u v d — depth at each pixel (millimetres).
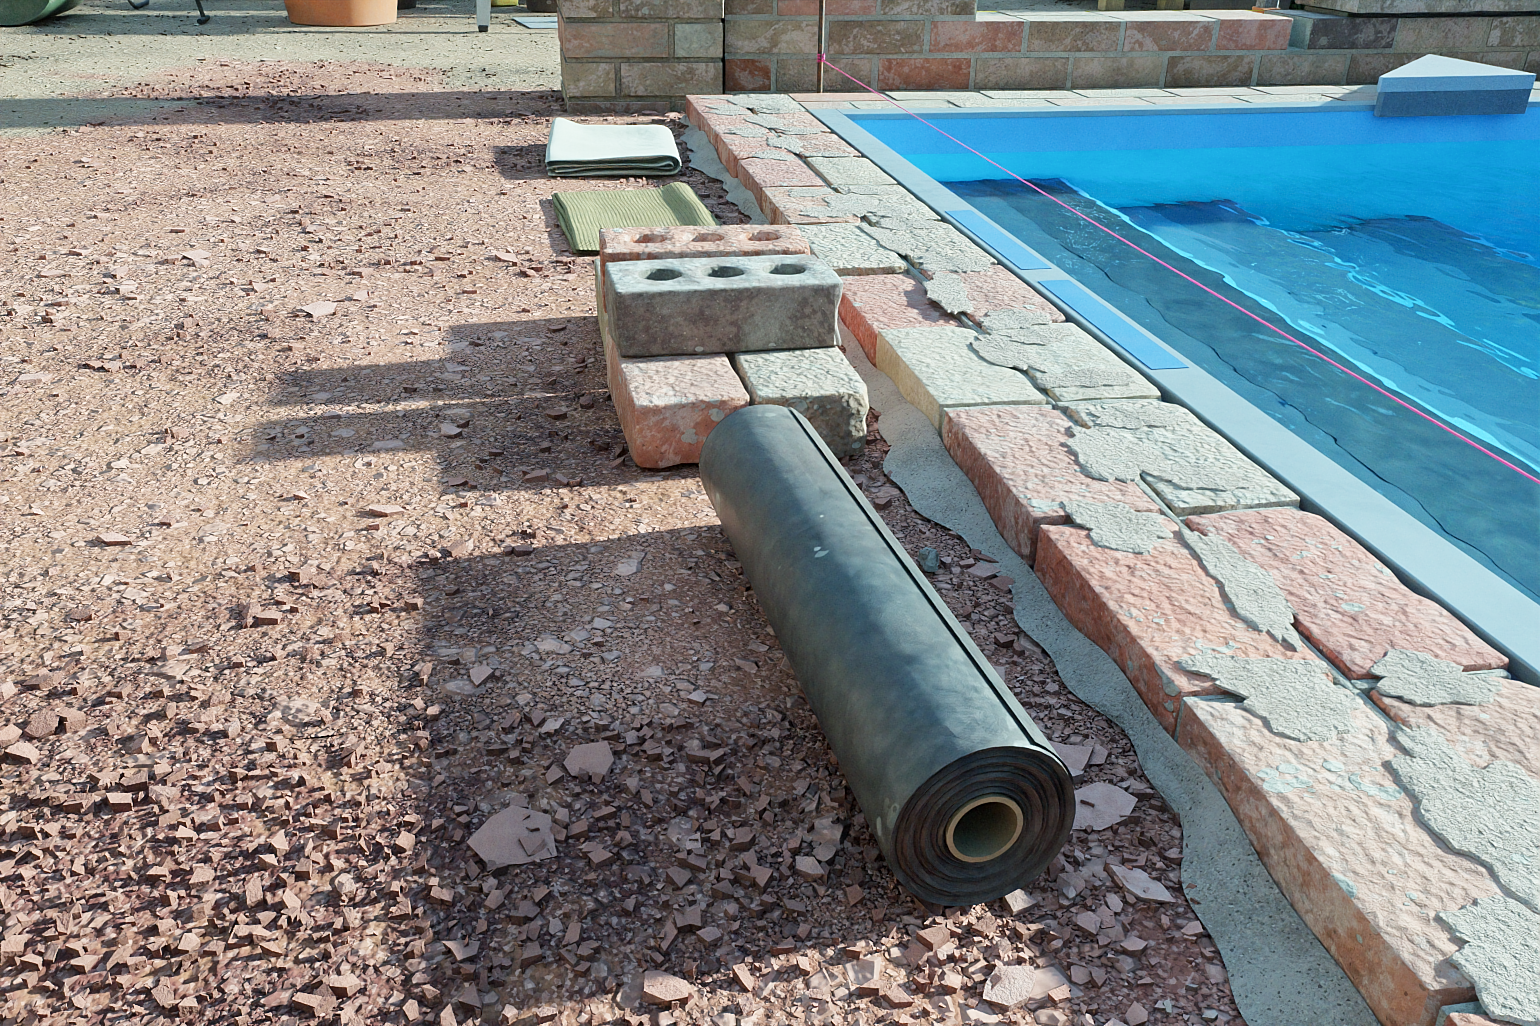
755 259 1256
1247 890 651
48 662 839
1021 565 955
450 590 922
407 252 1751
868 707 663
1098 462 1022
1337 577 864
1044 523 942
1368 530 924
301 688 818
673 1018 585
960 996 602
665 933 627
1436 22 3118
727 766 753
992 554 984
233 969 609
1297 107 2688
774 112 2521
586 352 1398
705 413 1102
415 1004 587
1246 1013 592
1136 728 778
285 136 2476
